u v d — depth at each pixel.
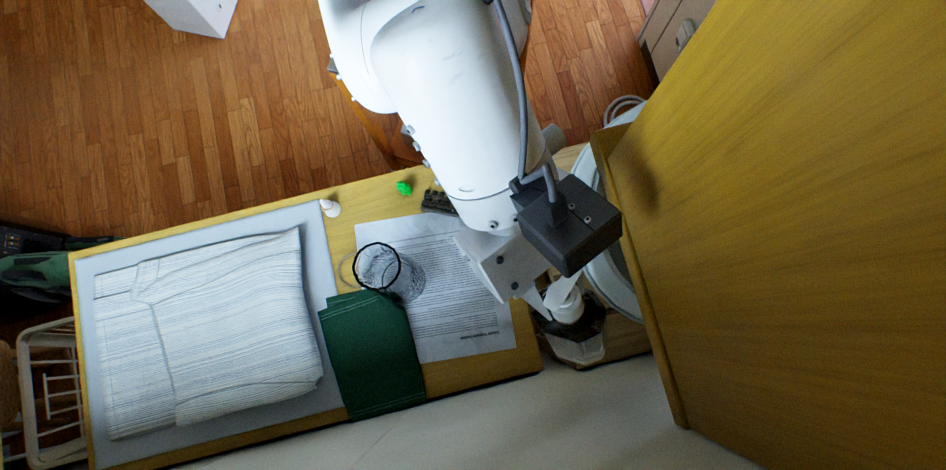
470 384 0.823
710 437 0.290
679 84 0.223
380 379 0.824
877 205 0.133
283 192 1.780
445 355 0.832
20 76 1.891
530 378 0.803
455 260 0.859
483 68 0.252
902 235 0.127
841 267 0.152
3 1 1.950
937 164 0.114
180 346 0.826
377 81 0.325
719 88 0.193
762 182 0.180
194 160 1.811
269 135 1.819
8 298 1.501
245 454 0.765
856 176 0.137
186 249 0.875
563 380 0.689
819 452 0.186
